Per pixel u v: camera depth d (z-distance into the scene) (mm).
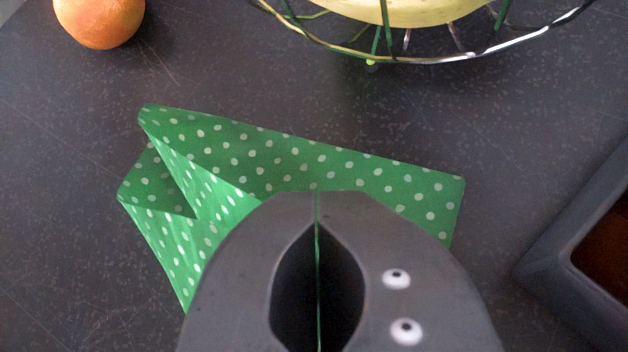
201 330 94
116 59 363
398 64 313
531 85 291
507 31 303
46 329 318
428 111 300
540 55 294
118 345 304
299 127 316
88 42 343
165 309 304
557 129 281
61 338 314
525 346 256
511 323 260
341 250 123
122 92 354
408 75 309
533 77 292
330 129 311
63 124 358
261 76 332
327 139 310
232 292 103
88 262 324
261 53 337
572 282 182
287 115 320
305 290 138
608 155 271
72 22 327
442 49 309
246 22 346
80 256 326
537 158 279
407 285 104
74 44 375
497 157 284
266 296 102
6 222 346
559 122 282
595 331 217
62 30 382
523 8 304
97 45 345
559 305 229
